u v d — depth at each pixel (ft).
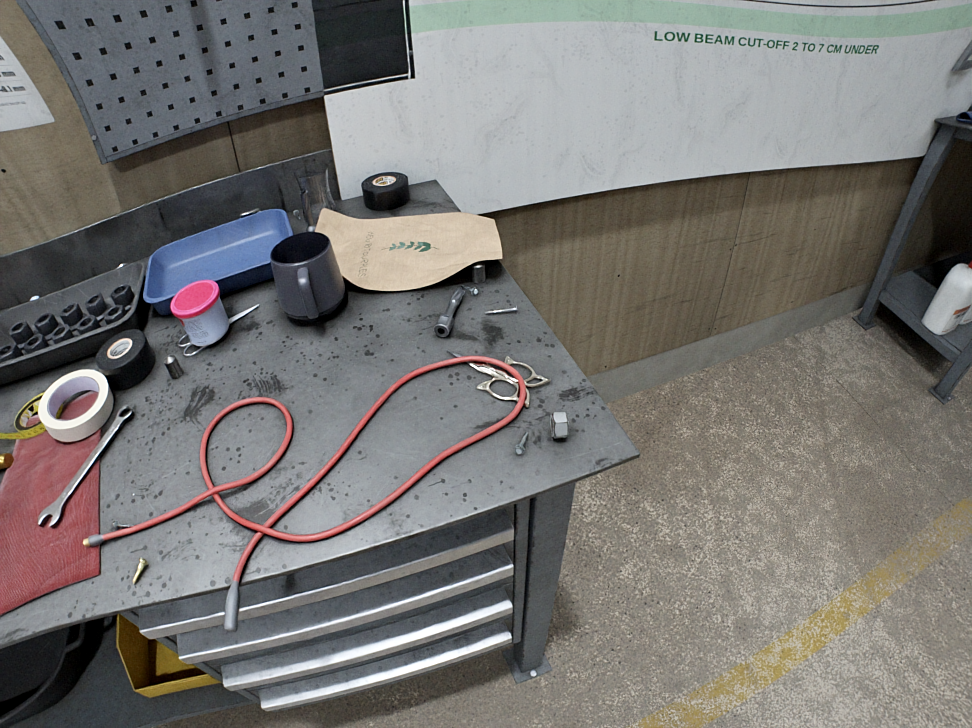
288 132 2.829
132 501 1.613
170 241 2.845
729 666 3.573
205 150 2.687
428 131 3.021
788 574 4.087
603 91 3.210
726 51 3.247
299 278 2.009
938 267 6.488
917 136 4.584
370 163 3.024
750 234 4.801
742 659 3.598
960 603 3.647
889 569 3.942
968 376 5.645
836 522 4.390
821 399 5.536
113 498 1.617
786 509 4.571
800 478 4.805
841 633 3.601
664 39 3.062
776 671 3.471
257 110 2.557
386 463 1.735
